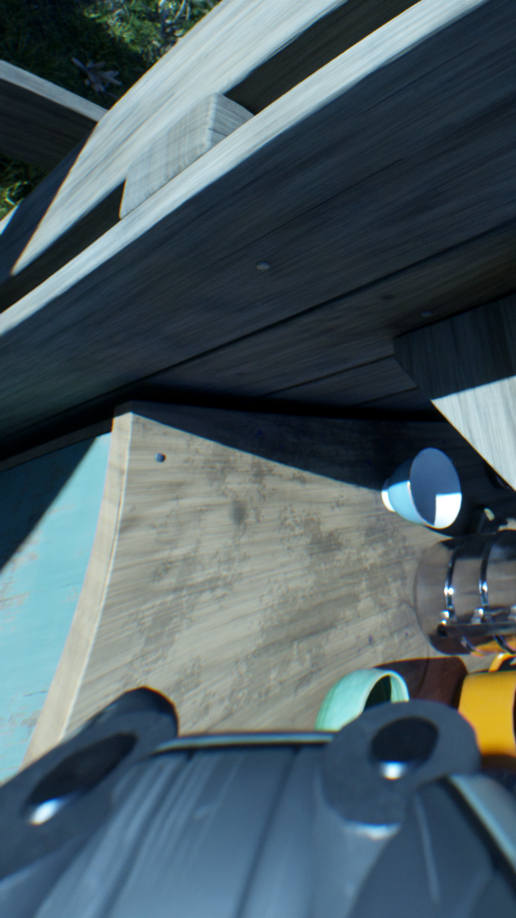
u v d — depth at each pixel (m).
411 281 0.347
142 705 0.073
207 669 0.366
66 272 0.273
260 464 0.494
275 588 0.437
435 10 0.179
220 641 0.381
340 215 0.259
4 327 0.299
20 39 1.164
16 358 0.341
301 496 0.515
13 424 0.500
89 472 0.441
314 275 0.310
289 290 0.322
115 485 0.379
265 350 0.417
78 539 0.408
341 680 0.421
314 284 0.321
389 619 0.521
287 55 0.245
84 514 0.419
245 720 0.374
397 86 0.194
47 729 0.310
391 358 0.499
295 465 0.530
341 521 0.541
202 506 0.421
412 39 0.179
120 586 0.345
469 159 0.242
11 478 0.515
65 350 0.345
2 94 0.466
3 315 0.309
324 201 0.246
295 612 0.441
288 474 0.517
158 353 0.383
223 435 0.475
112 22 1.470
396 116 0.207
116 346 0.356
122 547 0.356
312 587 0.468
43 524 0.446
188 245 0.254
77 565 0.395
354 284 0.332
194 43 0.302
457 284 0.367
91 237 0.332
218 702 0.364
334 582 0.491
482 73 0.198
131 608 0.345
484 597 0.514
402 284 0.348
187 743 0.050
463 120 0.218
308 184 0.232
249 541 0.440
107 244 0.252
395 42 0.183
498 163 0.250
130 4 1.561
